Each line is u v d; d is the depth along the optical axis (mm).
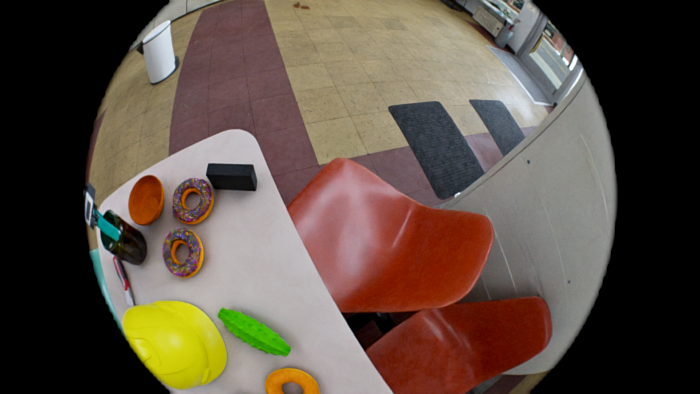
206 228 467
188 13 2070
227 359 366
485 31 3279
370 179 916
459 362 704
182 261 426
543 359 472
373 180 917
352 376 404
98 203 956
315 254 785
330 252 804
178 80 1503
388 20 2398
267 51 1771
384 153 1545
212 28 1868
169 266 389
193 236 426
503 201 698
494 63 2603
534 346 468
